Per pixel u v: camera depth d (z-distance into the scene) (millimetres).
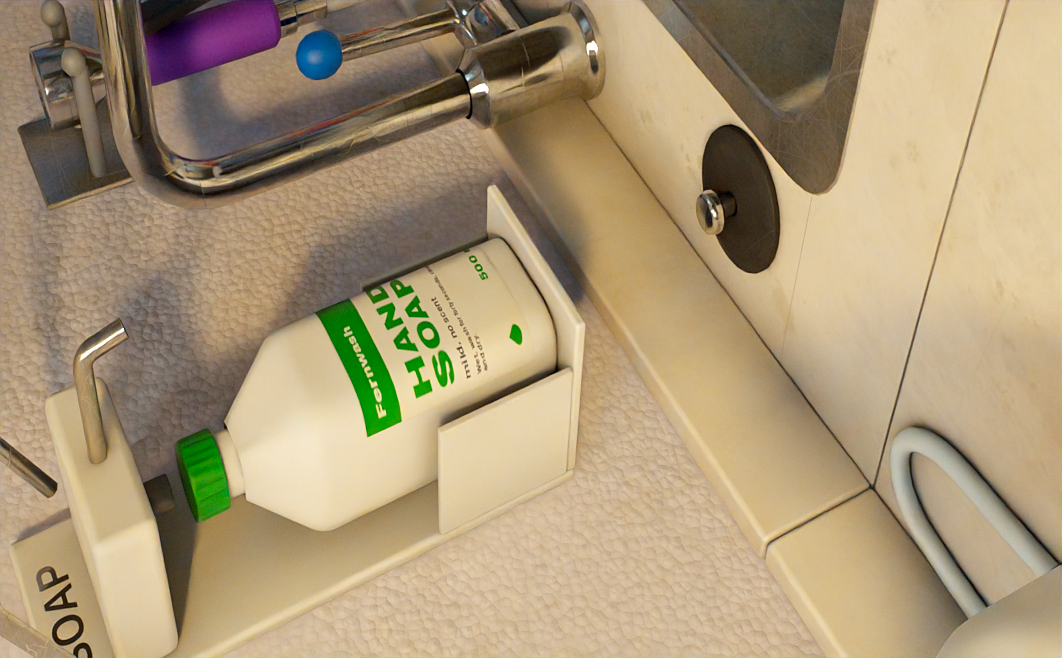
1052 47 531
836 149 663
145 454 726
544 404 676
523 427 677
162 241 822
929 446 646
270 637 662
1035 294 572
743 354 762
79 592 664
